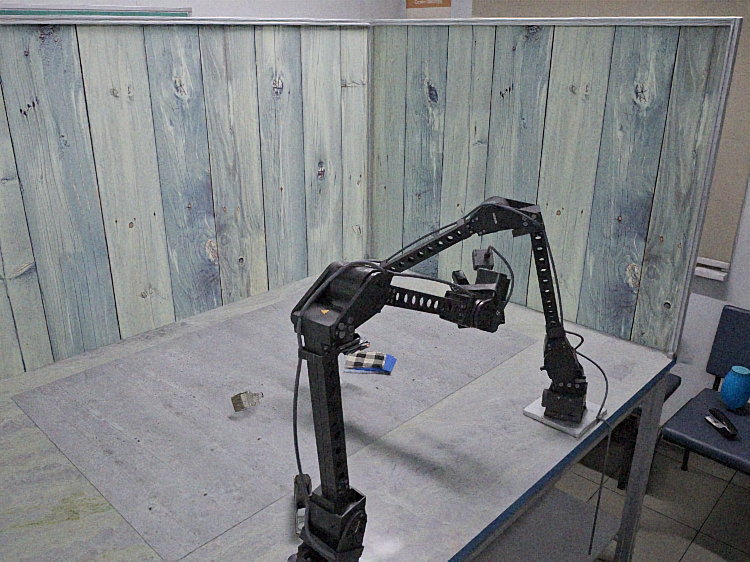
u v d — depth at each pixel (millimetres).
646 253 1923
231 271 2270
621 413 1692
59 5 2206
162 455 1474
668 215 1848
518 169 2155
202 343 2004
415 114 2401
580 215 2041
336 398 951
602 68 1870
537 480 1397
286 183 2346
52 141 1727
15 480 1390
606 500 2660
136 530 1251
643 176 1869
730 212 2584
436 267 2528
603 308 2070
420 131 2405
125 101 1842
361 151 2580
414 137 2433
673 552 2390
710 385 2843
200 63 1980
